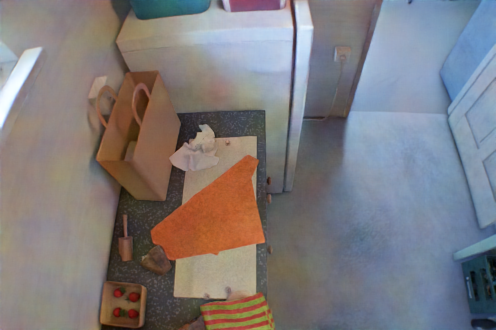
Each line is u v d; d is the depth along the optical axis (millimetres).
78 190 742
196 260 857
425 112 2149
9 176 498
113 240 904
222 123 1078
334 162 1994
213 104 1117
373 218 1807
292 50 879
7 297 475
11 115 452
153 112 832
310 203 1876
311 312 1587
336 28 1460
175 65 933
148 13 836
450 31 2602
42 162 598
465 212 1774
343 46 1569
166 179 962
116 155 828
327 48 1590
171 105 975
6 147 491
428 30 2605
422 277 1619
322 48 1592
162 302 815
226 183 960
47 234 605
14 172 512
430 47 2488
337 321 1553
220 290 822
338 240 1762
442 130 2069
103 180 878
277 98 1084
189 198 952
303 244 1765
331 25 1445
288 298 1631
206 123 1082
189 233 894
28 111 548
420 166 1946
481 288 1413
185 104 1115
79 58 725
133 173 779
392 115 2145
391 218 1799
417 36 2561
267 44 859
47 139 614
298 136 1314
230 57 907
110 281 798
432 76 2319
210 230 897
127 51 867
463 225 1737
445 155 1973
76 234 722
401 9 2765
